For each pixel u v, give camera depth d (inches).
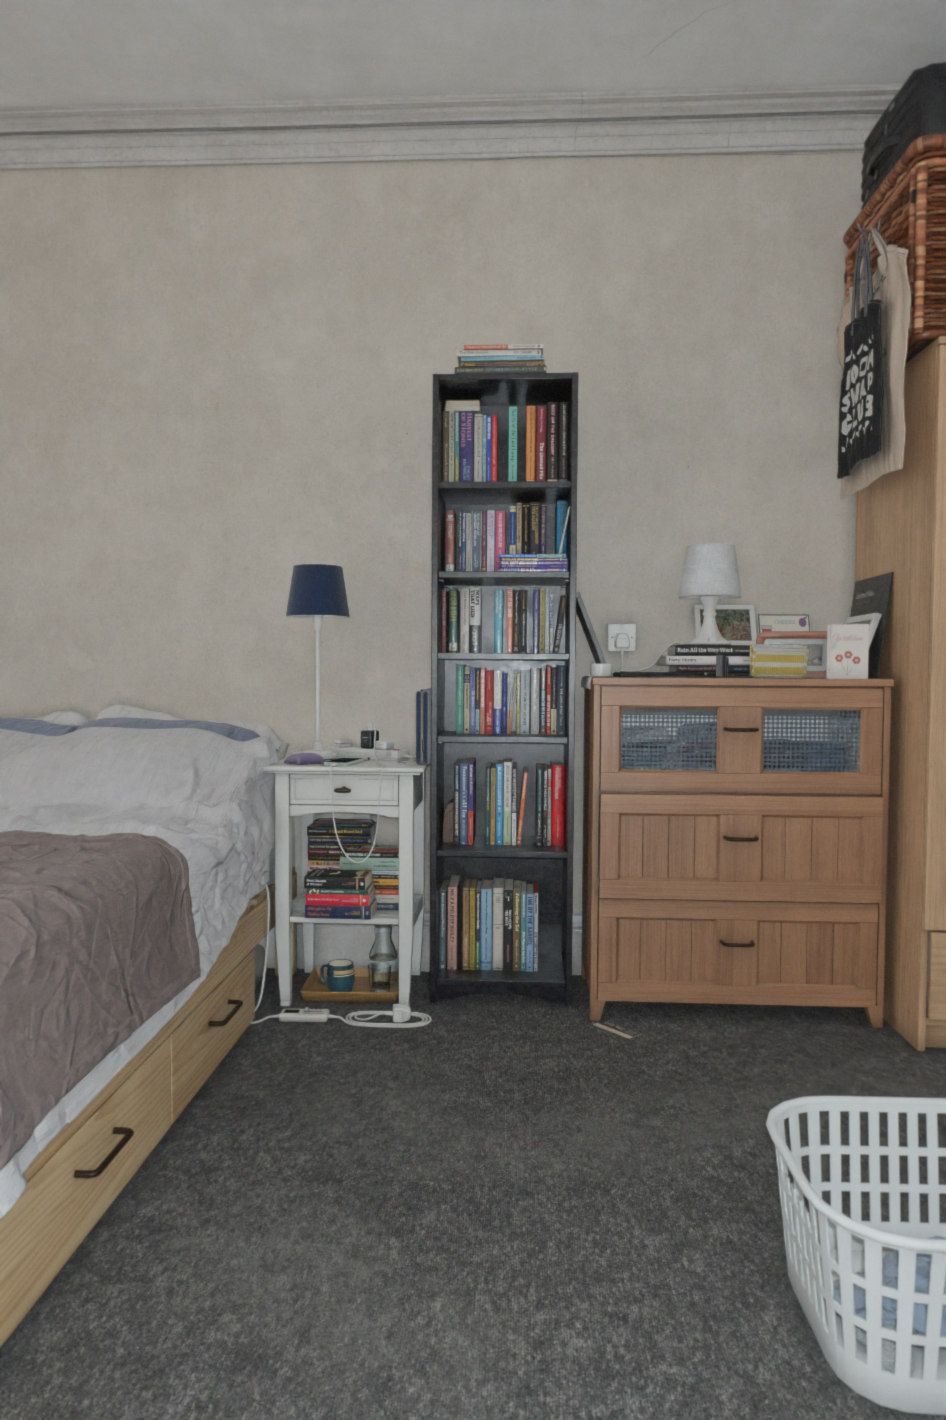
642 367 120.21
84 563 125.13
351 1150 77.41
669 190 119.14
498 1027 104.55
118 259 123.24
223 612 124.40
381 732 123.92
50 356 124.25
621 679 104.81
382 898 113.09
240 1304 58.47
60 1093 56.24
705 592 111.80
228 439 123.43
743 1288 60.30
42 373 124.40
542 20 100.51
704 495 120.45
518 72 109.23
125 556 124.80
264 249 122.17
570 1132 80.69
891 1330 49.95
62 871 67.64
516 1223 67.27
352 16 100.08
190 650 124.84
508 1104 85.86
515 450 113.50
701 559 112.47
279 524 123.52
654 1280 61.04
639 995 106.42
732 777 104.87
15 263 123.99
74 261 123.56
